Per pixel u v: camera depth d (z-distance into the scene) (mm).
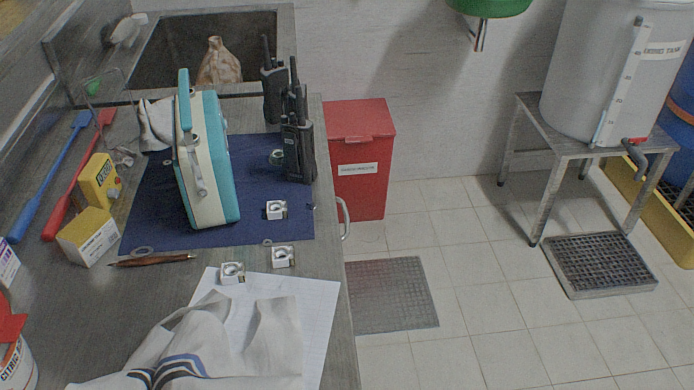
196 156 680
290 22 1471
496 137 2134
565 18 1549
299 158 849
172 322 667
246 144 985
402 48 1804
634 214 1855
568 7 1525
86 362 620
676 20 1328
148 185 890
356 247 1929
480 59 1870
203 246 774
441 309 1702
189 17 1543
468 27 1646
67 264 747
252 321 667
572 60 1540
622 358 1545
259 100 1119
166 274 732
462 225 2016
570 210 2079
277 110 1027
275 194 868
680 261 1814
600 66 1471
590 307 1699
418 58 1838
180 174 708
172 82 1599
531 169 2285
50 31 1061
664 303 1705
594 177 2247
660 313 1673
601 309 1691
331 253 762
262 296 699
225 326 661
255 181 895
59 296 700
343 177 1850
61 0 633
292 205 845
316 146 979
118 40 1309
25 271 736
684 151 1855
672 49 1392
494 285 1779
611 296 1733
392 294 1751
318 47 1764
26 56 958
